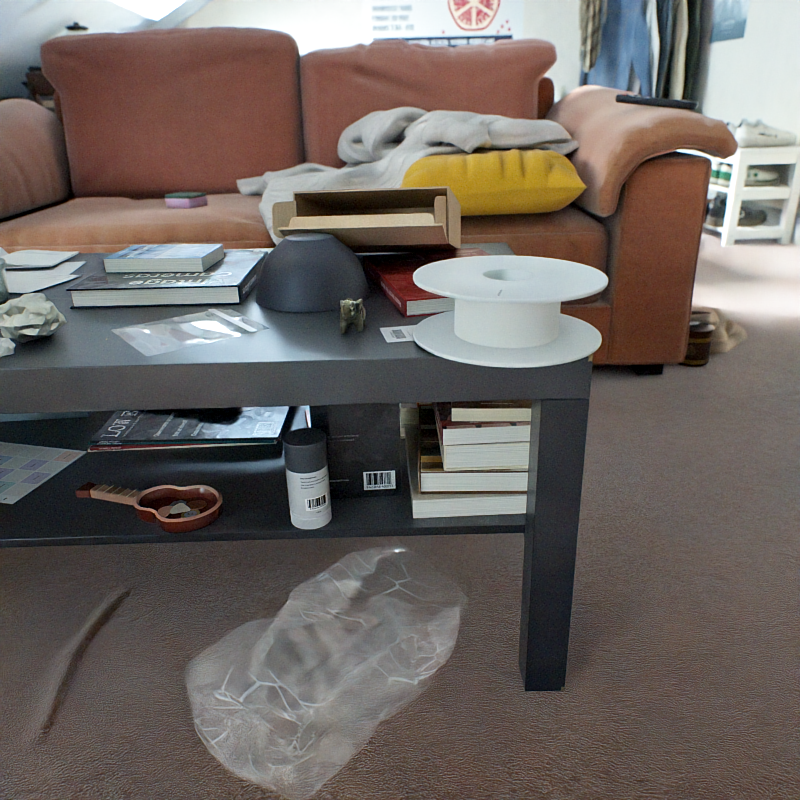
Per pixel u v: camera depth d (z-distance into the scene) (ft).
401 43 6.859
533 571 2.619
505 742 2.641
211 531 2.746
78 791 2.506
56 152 7.018
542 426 2.379
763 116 11.786
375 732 2.697
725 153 5.089
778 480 4.371
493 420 2.736
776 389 5.708
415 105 6.832
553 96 7.386
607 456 4.711
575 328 2.476
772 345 6.692
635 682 2.896
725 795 2.431
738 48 12.459
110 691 2.925
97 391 2.313
